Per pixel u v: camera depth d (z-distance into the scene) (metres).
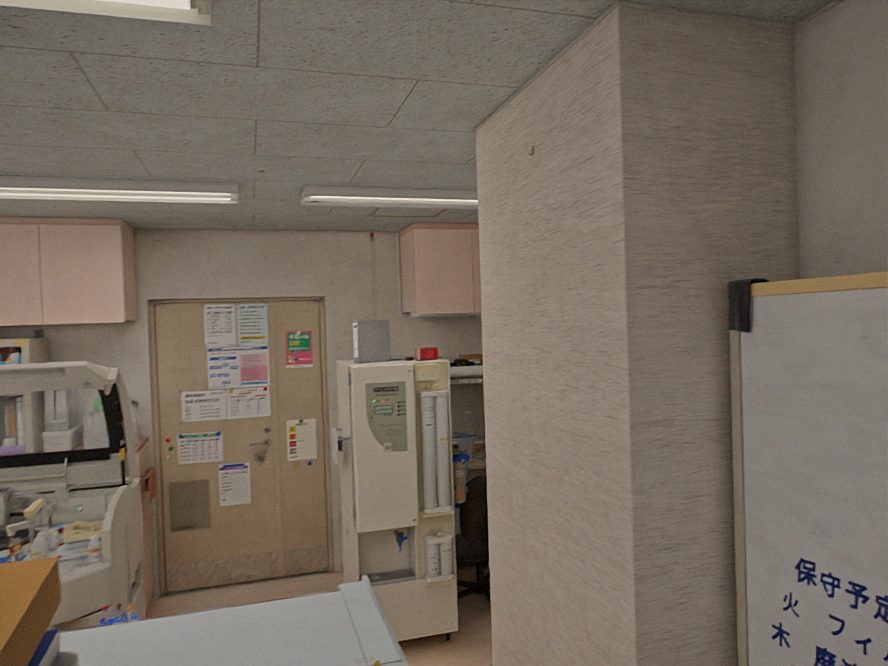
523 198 1.970
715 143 1.522
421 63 1.750
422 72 1.813
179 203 3.528
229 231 4.488
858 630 1.213
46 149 2.434
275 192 3.327
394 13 1.466
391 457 3.391
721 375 1.531
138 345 4.325
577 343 1.678
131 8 1.332
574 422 1.710
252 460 4.590
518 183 2.002
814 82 1.535
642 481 1.471
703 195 1.513
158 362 4.408
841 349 1.226
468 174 3.068
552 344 1.817
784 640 1.385
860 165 1.429
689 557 1.509
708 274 1.519
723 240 1.530
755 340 1.434
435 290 4.463
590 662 1.674
